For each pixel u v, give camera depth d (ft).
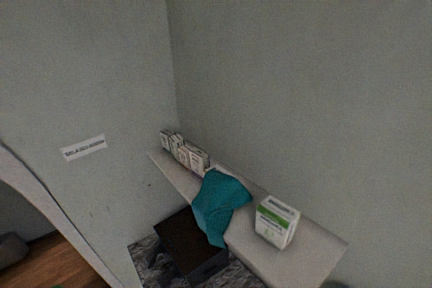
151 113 2.997
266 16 1.251
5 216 6.056
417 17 0.734
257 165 2.033
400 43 0.771
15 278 5.857
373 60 0.848
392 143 0.903
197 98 2.571
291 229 1.300
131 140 2.953
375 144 0.979
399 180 0.930
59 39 1.888
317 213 1.549
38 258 6.292
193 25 2.033
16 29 1.757
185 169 2.495
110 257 3.440
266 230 1.433
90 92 2.268
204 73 2.226
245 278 2.943
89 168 2.643
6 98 1.852
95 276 5.548
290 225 1.239
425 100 0.769
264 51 1.420
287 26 1.158
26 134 2.011
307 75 1.208
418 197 0.896
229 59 1.789
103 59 2.203
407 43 0.759
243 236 1.542
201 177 2.257
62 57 1.944
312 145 1.393
